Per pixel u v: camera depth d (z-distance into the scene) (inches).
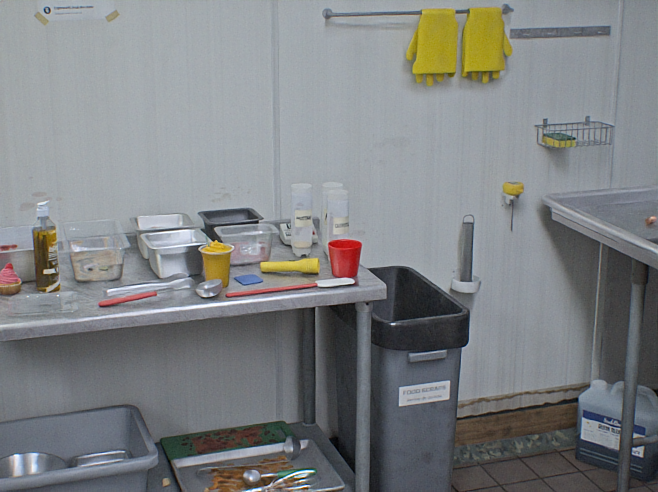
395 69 137.26
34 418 128.79
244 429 140.72
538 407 158.17
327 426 147.74
